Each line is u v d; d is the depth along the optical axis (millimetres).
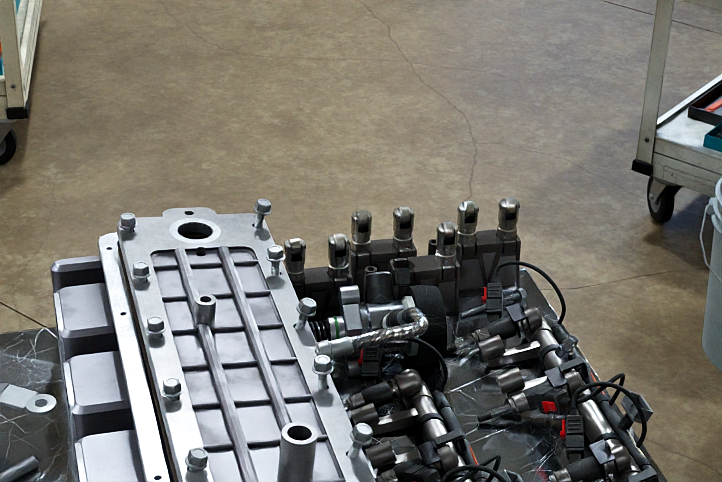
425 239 3375
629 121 3936
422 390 1339
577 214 3492
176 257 1306
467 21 4521
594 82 4150
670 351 3007
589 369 1415
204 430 1100
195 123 3868
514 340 1455
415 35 4417
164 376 1146
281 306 1254
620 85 4136
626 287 3216
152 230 1344
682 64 4273
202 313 1206
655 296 3187
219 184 3582
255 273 1306
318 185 3588
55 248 3305
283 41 4355
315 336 1380
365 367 1343
